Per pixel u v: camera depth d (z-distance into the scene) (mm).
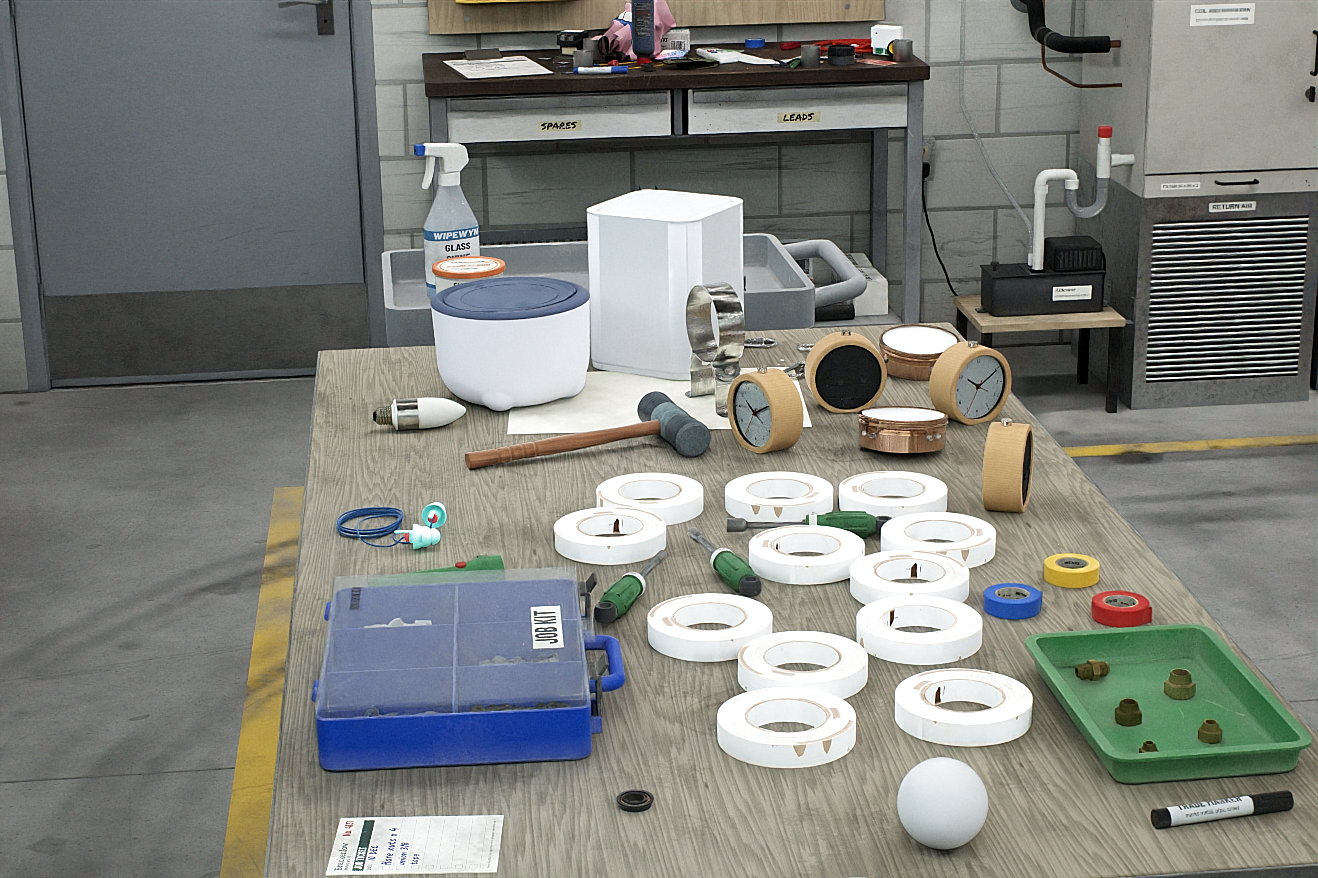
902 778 2164
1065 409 5930
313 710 2331
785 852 2030
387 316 3706
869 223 6344
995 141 6314
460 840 2059
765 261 4155
